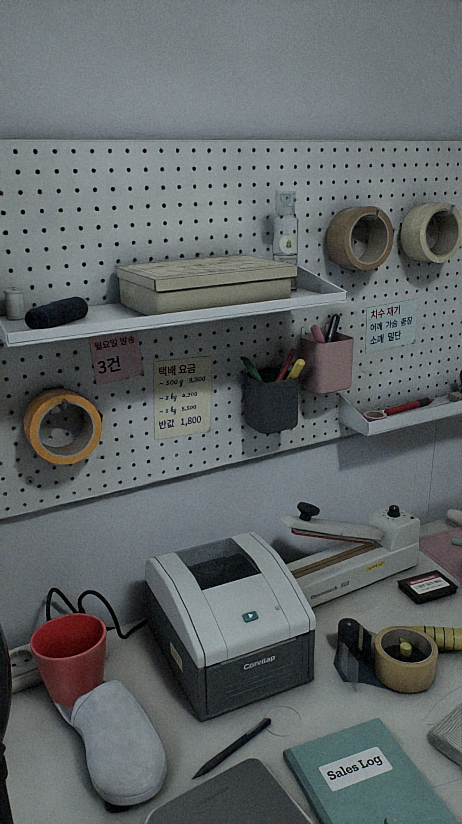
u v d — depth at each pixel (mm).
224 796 797
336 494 1321
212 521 1193
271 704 968
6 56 819
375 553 1236
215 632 921
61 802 823
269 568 1019
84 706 880
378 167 1109
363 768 848
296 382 1074
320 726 928
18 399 937
